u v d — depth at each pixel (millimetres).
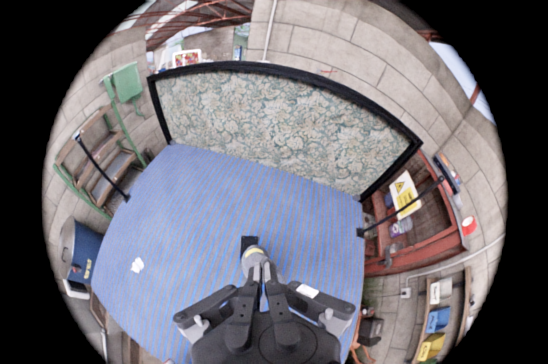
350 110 432
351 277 557
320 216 720
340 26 265
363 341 533
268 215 672
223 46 3870
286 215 689
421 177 779
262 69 357
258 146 736
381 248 714
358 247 653
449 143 405
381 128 432
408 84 363
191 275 454
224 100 528
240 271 511
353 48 364
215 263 507
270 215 674
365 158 592
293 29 363
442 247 269
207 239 554
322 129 551
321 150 648
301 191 787
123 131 564
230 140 741
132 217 497
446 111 277
